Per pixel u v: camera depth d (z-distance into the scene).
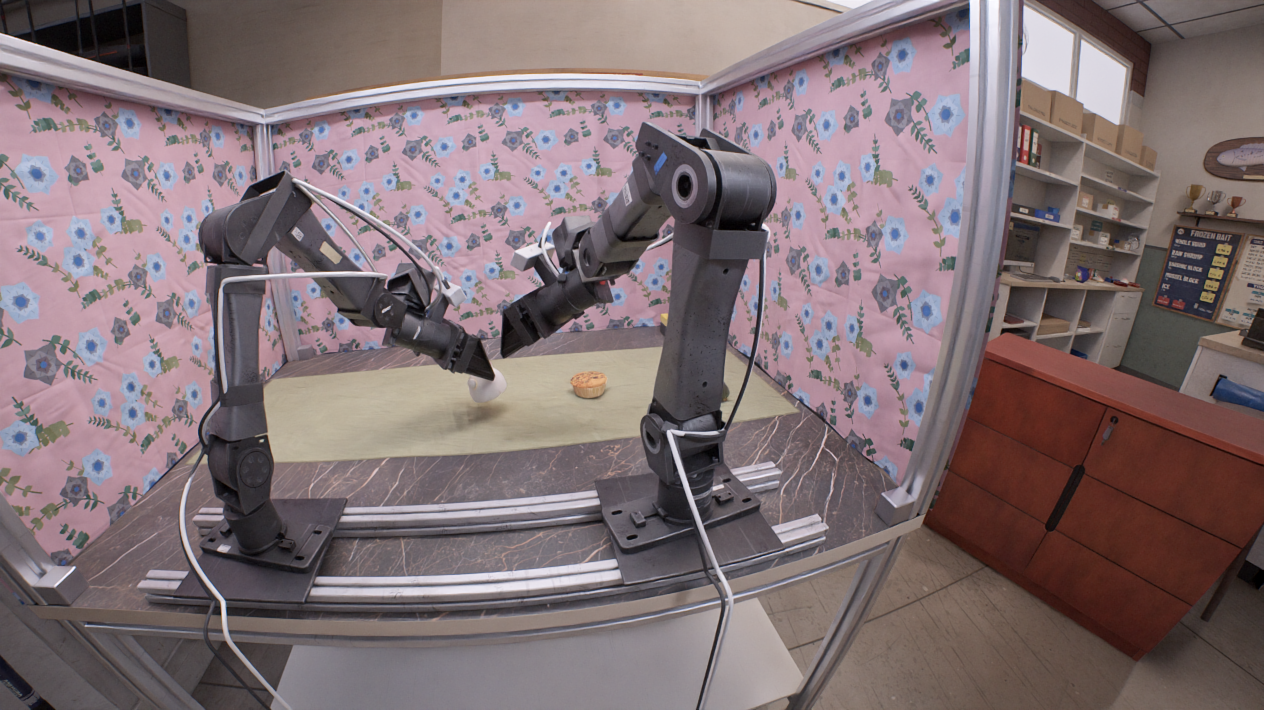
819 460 0.685
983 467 1.278
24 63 0.263
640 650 0.930
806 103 0.727
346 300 0.537
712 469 0.510
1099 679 0.756
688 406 0.451
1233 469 0.583
